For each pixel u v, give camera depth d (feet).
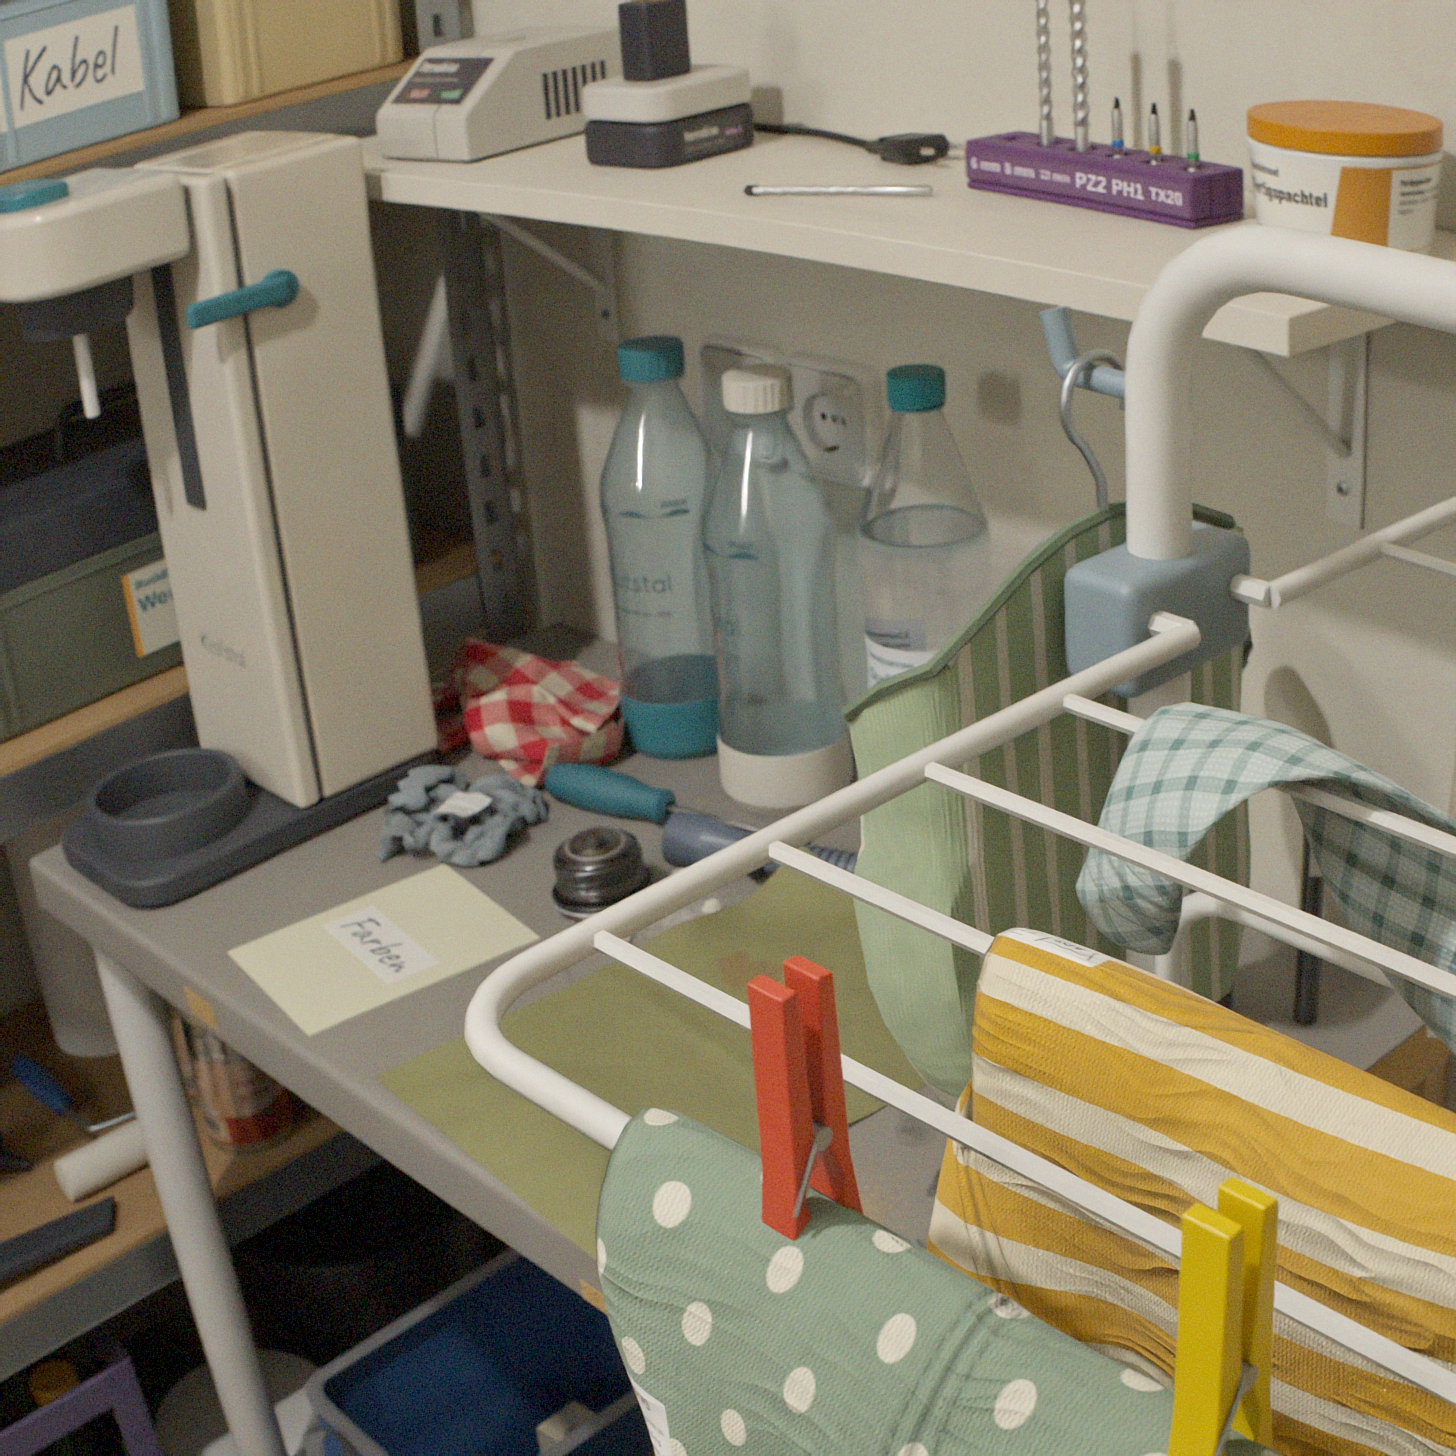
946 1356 1.367
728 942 4.124
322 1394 5.427
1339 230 2.966
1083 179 3.311
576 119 4.185
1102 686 2.203
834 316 4.301
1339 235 2.971
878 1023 3.889
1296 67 3.263
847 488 4.511
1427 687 3.689
